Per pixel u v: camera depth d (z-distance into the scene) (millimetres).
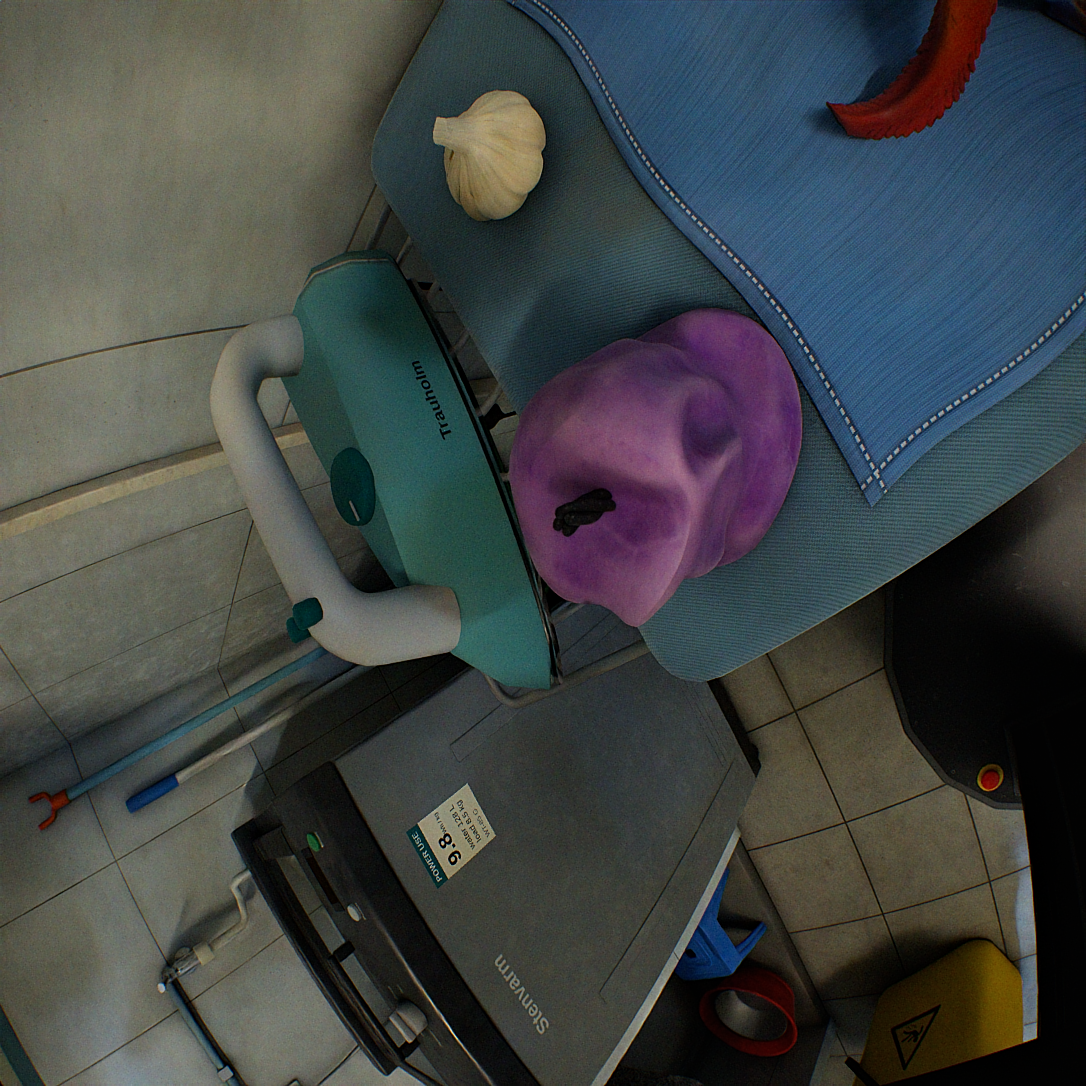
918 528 168
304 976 906
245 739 1022
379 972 543
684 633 252
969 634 581
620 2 174
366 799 580
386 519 289
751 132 165
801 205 162
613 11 178
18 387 260
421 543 289
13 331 227
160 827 866
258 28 199
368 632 253
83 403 323
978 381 137
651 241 209
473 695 736
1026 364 122
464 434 312
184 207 267
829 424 180
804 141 153
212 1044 718
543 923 636
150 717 948
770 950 1185
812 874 1097
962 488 152
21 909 594
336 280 297
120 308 289
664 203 197
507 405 935
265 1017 813
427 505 292
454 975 533
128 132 197
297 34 217
